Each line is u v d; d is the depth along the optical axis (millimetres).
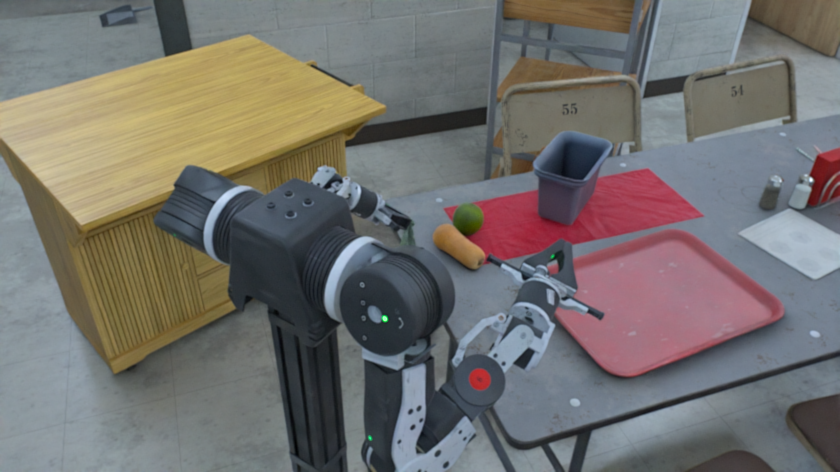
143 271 2111
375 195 1340
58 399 2167
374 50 3201
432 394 831
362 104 2192
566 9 2518
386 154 3376
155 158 1917
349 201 1314
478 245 1588
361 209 1319
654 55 3752
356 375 2252
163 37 2853
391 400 797
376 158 3345
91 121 2084
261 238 795
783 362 1312
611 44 3951
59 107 2154
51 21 4740
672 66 3834
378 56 3224
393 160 3331
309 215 812
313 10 3007
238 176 2195
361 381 2232
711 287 1475
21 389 2199
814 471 1987
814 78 4111
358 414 2127
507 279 1495
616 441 2058
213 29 2913
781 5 4631
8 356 2309
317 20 3037
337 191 1280
